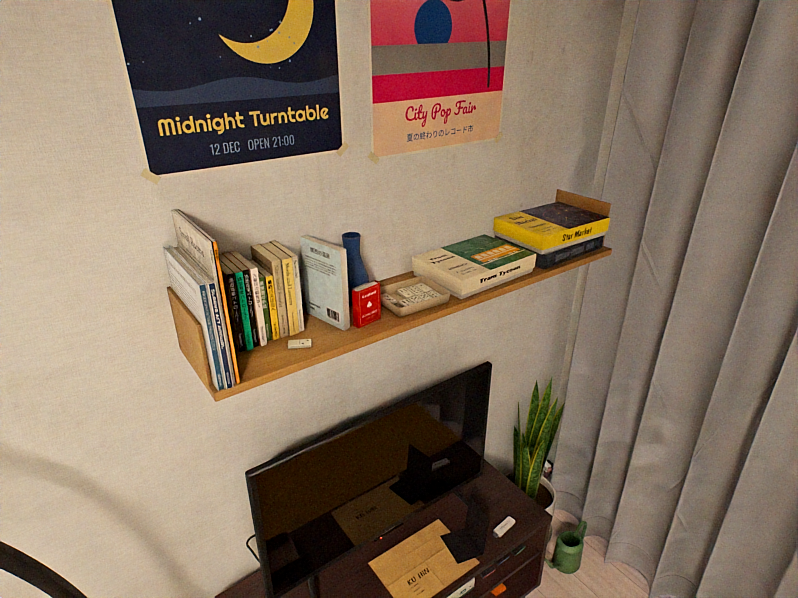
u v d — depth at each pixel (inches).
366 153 49.32
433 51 49.43
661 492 70.09
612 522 79.14
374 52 46.06
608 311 69.40
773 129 49.87
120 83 36.31
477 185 59.05
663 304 63.52
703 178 56.20
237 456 53.66
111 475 46.53
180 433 48.91
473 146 56.60
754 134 50.85
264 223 46.02
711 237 55.69
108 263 40.01
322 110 45.24
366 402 61.59
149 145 38.63
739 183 52.90
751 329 55.11
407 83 49.07
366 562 59.70
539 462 74.27
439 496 64.16
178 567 54.57
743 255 54.53
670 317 59.68
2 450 40.69
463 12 49.77
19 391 39.81
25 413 40.62
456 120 53.94
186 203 41.64
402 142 51.13
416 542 61.72
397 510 60.20
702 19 50.78
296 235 48.25
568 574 76.66
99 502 46.84
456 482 65.17
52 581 34.81
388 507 59.01
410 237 56.20
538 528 64.00
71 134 35.79
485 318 68.63
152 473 48.78
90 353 41.69
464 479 65.98
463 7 49.57
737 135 51.22
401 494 59.53
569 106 62.96
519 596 68.84
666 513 69.85
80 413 42.99
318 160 46.77
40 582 34.36
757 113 50.13
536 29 55.69
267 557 50.81
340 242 51.29
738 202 53.56
